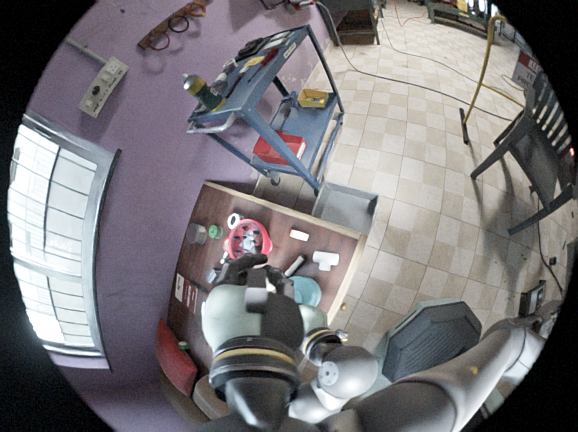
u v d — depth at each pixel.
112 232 0.485
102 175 0.449
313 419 0.103
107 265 0.462
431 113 0.898
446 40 0.866
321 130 0.877
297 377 0.071
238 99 0.483
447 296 0.626
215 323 0.105
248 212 0.671
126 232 0.551
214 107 0.495
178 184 0.755
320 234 0.526
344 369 0.130
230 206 0.725
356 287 0.882
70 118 0.184
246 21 0.642
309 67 1.325
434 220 0.778
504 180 0.550
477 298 0.514
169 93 0.548
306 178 0.880
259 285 0.109
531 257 0.310
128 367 0.439
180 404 0.421
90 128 0.292
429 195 0.821
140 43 0.287
